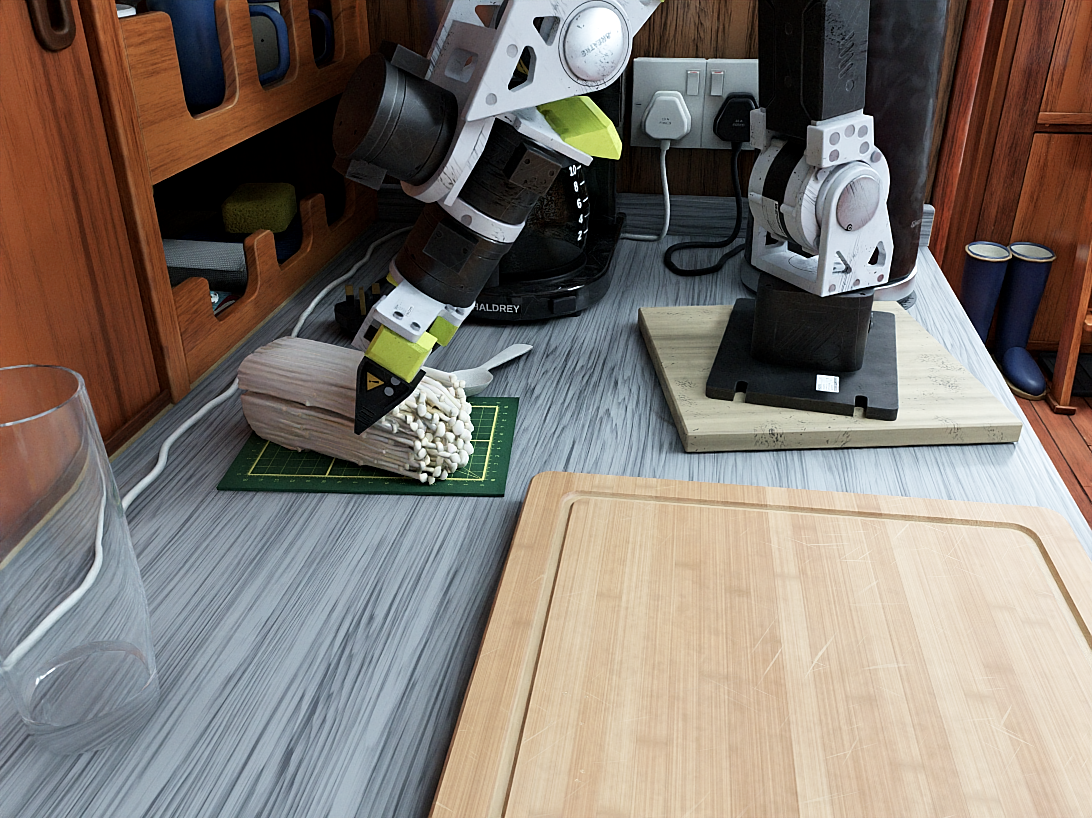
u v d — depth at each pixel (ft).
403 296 1.805
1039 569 1.628
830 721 1.329
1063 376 8.550
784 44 2.031
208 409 2.297
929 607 1.541
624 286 3.045
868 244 2.187
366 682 1.502
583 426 2.231
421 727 1.419
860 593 1.573
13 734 1.415
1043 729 1.315
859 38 1.969
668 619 1.518
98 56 1.965
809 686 1.388
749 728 1.318
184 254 2.924
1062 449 8.019
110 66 1.981
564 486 1.866
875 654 1.446
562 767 1.260
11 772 1.353
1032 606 1.543
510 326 2.762
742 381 2.247
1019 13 8.429
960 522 1.760
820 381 2.239
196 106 2.718
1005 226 9.133
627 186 3.520
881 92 2.539
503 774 1.262
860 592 1.575
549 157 1.739
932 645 1.463
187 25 2.611
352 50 3.289
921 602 1.552
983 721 1.328
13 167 1.764
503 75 1.627
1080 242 8.399
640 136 3.341
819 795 1.219
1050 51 8.413
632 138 3.349
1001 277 8.857
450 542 1.829
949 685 1.389
